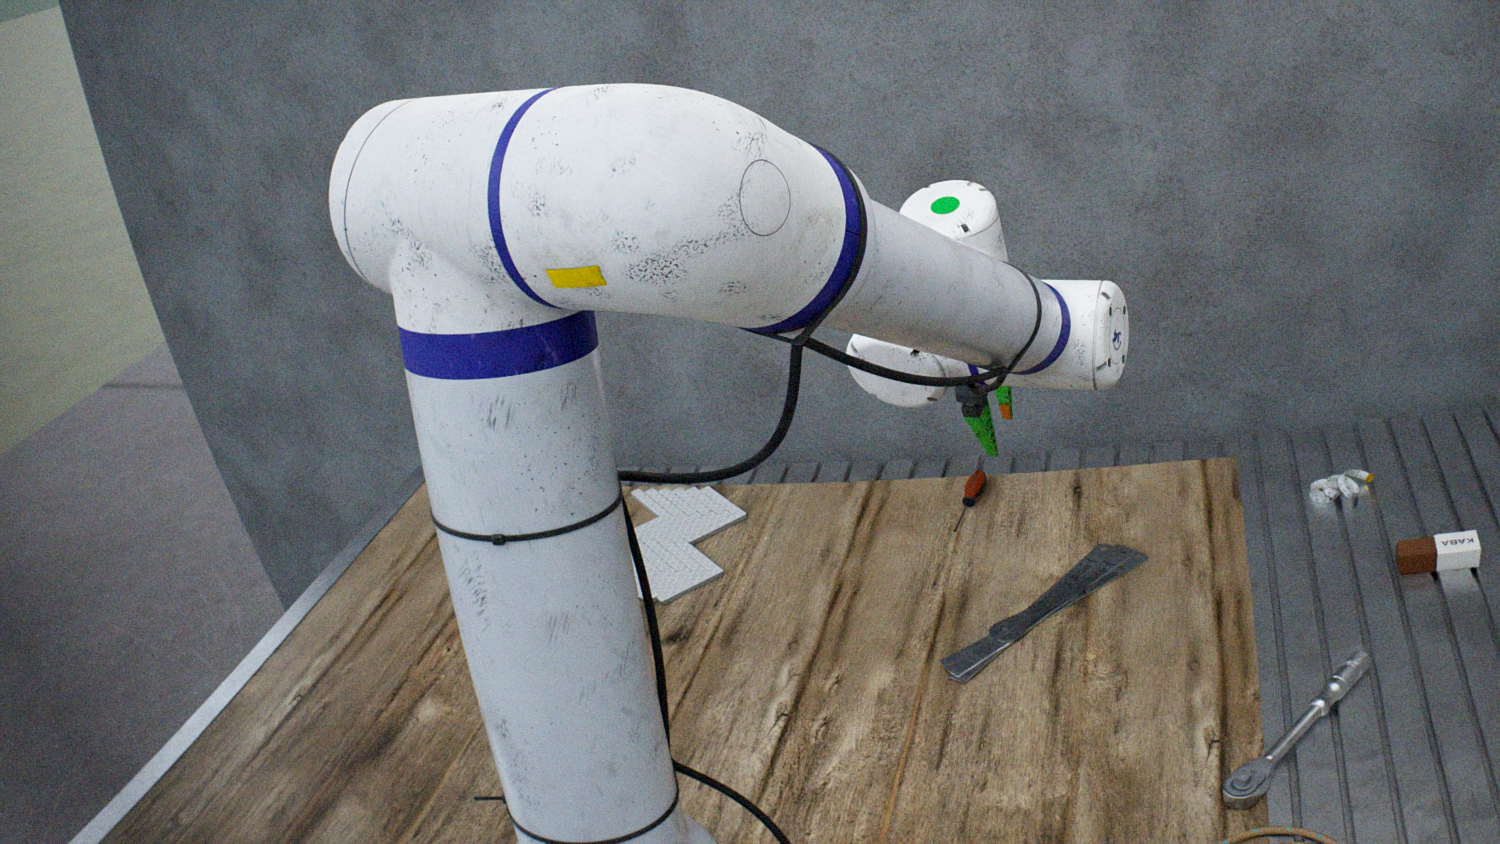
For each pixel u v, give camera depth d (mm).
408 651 1496
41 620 3023
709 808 1178
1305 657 1268
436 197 604
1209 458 1716
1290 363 1808
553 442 641
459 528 636
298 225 2035
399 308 636
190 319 2170
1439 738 1089
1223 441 1755
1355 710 1164
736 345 1951
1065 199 1780
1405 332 1761
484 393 623
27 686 2727
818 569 1608
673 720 1331
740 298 606
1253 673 1262
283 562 2358
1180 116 1713
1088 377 1057
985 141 1771
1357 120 1671
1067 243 1802
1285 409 1834
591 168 562
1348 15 1626
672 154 562
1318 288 1761
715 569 1624
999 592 1501
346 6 1873
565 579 645
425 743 1305
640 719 682
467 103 635
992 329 897
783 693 1362
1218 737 1174
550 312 637
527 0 1816
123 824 1179
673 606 1561
